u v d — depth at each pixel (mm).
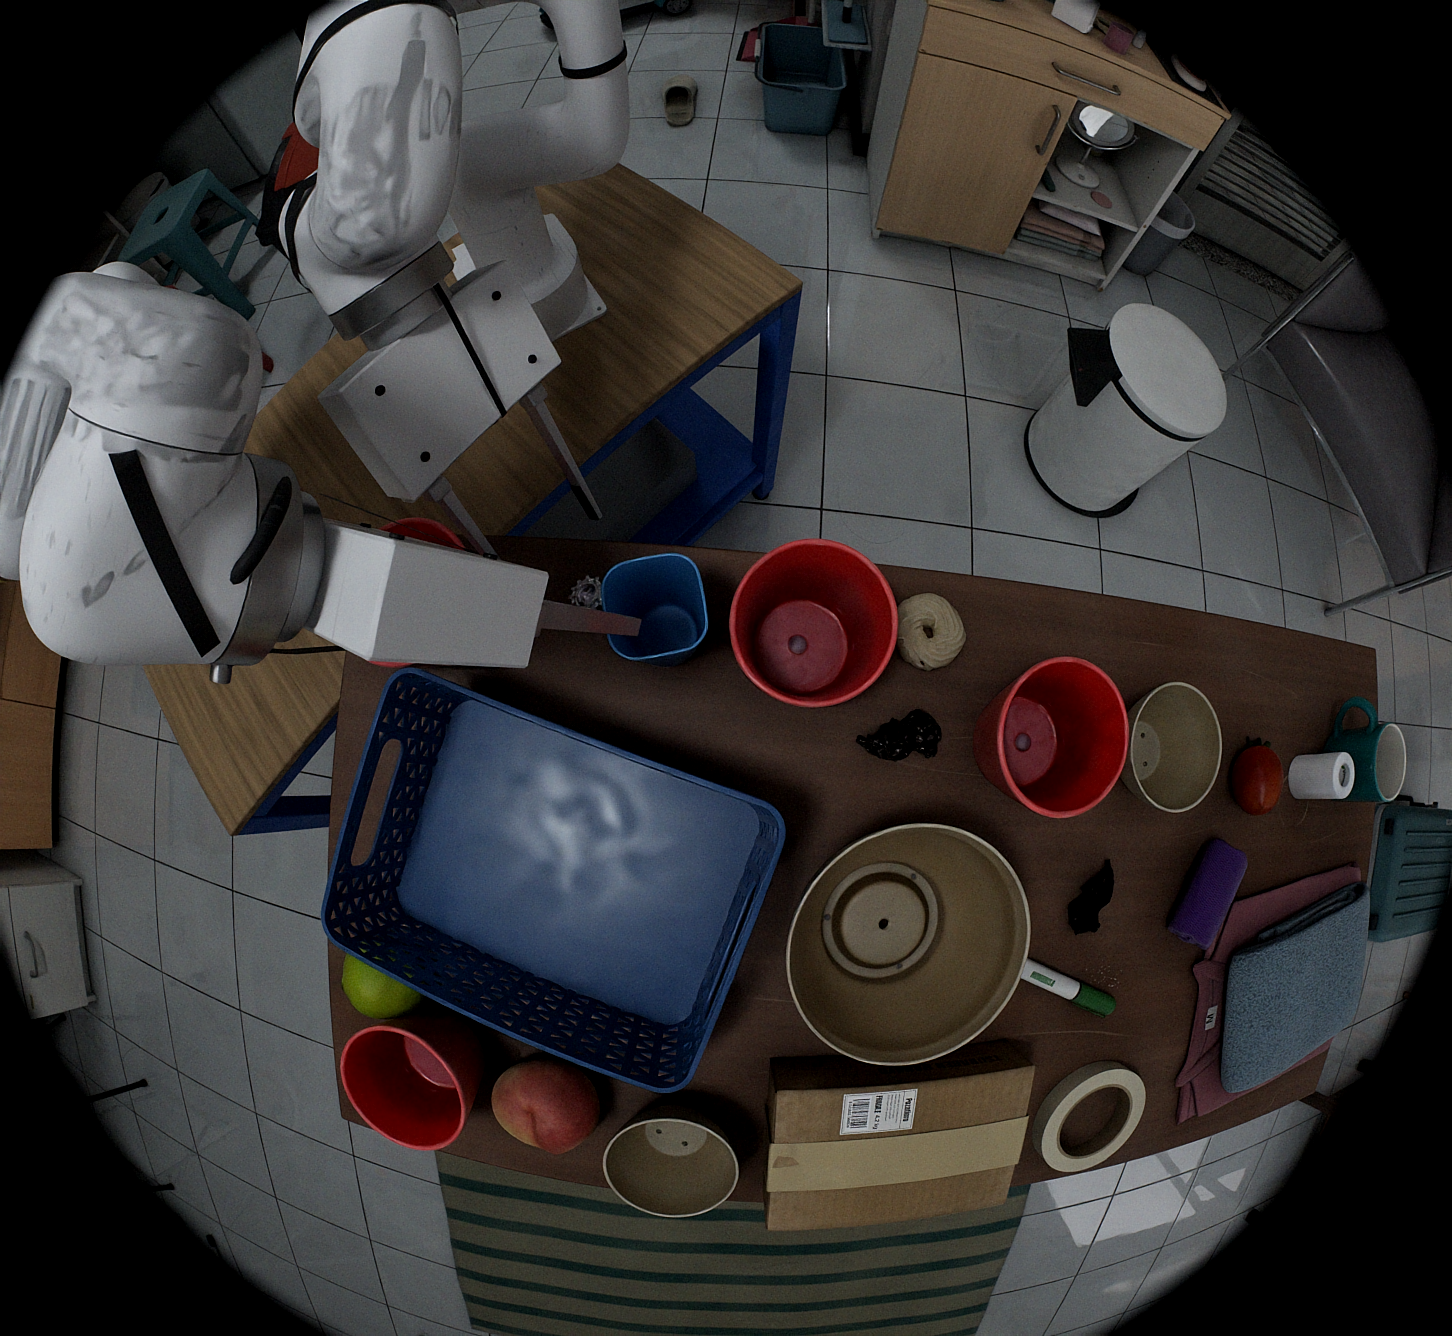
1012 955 416
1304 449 1336
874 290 1391
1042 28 652
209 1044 1180
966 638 540
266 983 1206
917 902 498
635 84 1526
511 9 1654
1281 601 1279
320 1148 1146
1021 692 518
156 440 138
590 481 1073
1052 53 706
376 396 331
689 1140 484
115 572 142
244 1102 1159
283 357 1412
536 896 513
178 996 1197
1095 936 503
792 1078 452
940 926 499
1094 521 1310
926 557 1304
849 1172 416
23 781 1085
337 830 528
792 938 418
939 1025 430
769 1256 1104
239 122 1206
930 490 1322
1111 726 448
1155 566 1295
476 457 666
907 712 533
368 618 210
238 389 158
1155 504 1314
